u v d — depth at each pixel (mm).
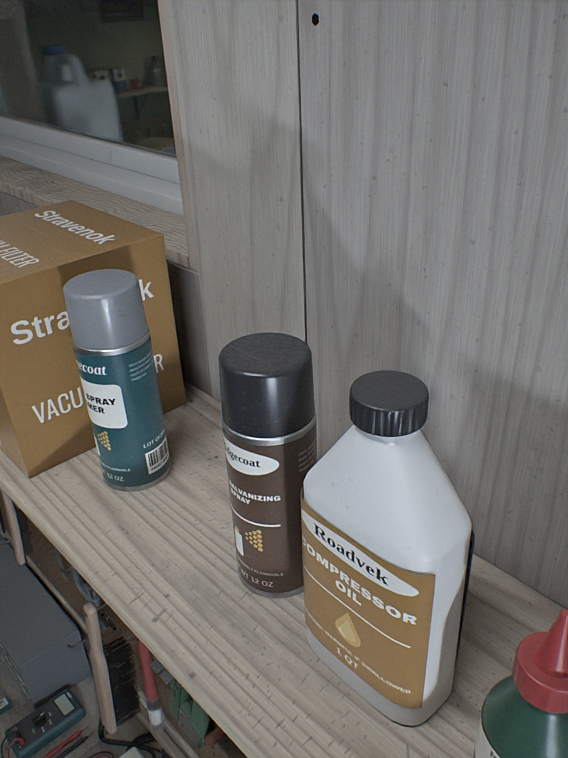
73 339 573
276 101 526
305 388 442
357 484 368
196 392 790
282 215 572
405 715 423
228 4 524
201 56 570
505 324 450
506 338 454
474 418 502
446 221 453
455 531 363
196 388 798
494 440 496
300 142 526
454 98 414
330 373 607
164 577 546
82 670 1703
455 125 420
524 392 460
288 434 447
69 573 1559
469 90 405
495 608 507
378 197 488
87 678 1721
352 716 438
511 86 385
